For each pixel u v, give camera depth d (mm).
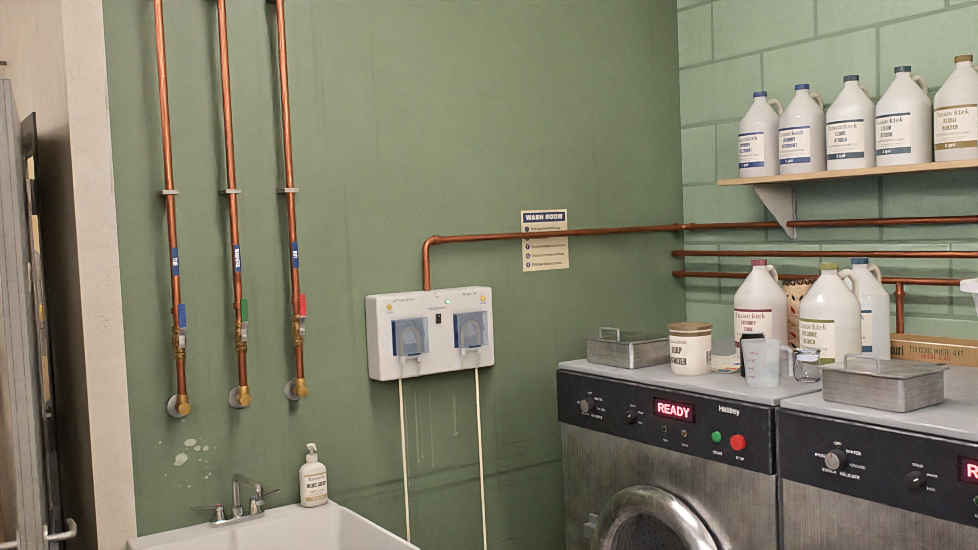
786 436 2069
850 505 1956
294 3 2709
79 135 2396
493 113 3104
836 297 2313
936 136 2541
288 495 2736
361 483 2867
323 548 2672
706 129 3479
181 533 2509
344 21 2798
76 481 2669
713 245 3489
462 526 3077
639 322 3493
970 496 1723
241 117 2630
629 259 3457
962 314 2701
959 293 2705
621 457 2563
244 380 2592
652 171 3511
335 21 2782
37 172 2854
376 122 2865
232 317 2630
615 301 3424
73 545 2797
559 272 3276
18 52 3073
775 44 3190
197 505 2588
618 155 3415
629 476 2540
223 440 2624
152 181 2500
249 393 2655
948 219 2674
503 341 3150
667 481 2416
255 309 2667
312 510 2665
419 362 2868
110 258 2445
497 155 3118
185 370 2561
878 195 2903
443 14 2988
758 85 3263
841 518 1976
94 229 2421
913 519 1836
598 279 3376
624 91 3423
